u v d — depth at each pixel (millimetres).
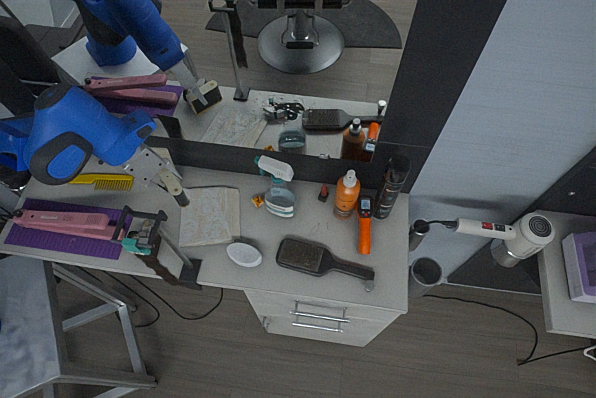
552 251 1007
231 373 1648
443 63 679
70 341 1699
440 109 780
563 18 599
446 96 747
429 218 1268
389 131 861
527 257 1015
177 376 1640
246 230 1030
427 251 1519
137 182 1099
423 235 1052
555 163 922
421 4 587
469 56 658
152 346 1696
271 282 964
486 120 829
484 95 767
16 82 892
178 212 1055
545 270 983
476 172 1003
